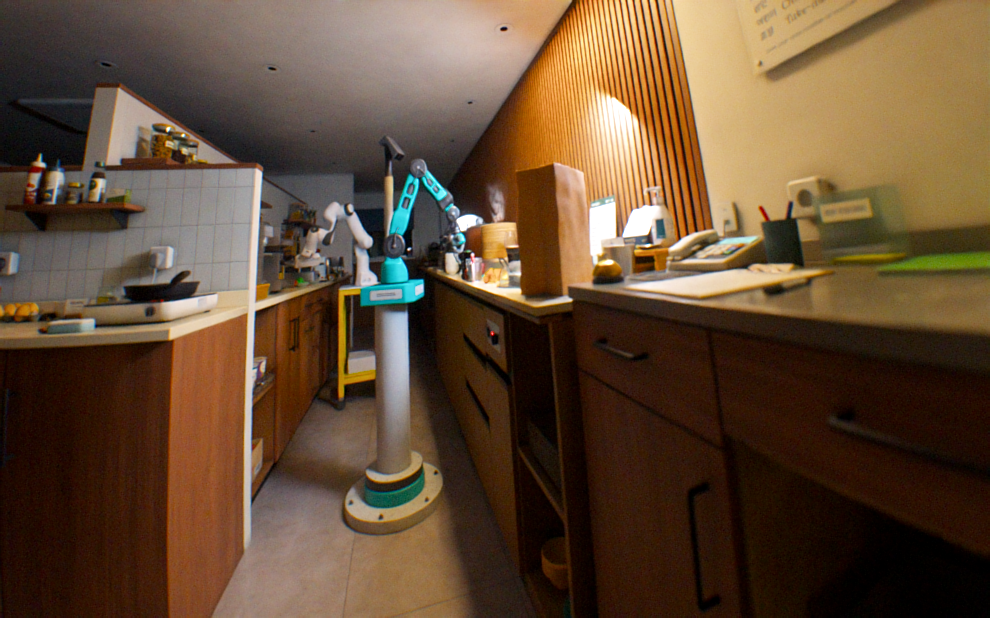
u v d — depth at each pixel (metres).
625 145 1.590
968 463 0.224
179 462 0.984
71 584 0.797
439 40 2.320
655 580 0.607
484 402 1.621
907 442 0.265
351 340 5.003
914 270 0.475
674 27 1.287
